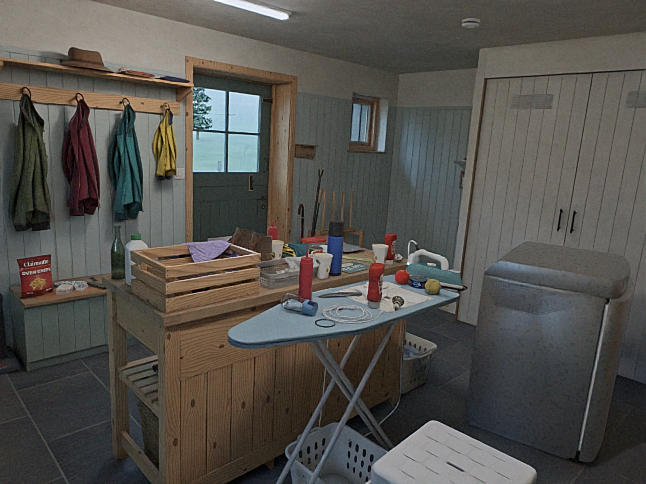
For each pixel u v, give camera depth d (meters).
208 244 2.059
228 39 3.833
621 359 3.340
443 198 5.121
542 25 3.031
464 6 2.734
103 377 2.927
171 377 1.723
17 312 2.966
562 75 3.434
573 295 2.250
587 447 2.315
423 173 5.273
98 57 2.984
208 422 1.886
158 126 3.514
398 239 5.619
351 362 2.458
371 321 1.663
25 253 3.119
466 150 4.869
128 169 3.310
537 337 2.366
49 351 2.979
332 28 3.447
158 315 1.663
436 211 5.201
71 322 3.038
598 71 3.237
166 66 3.527
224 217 4.437
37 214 3.026
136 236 1.933
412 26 3.253
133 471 2.132
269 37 3.880
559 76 3.449
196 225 4.249
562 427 2.362
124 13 3.258
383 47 3.997
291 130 4.436
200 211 4.251
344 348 2.395
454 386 3.083
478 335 2.529
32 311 2.868
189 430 1.829
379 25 3.280
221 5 3.023
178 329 1.705
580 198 3.429
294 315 1.675
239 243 2.366
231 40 3.853
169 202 3.749
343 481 2.145
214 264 1.770
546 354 2.354
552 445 2.401
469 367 3.367
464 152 4.887
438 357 3.503
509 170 3.788
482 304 2.493
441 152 5.083
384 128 5.416
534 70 3.535
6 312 3.108
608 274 2.257
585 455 2.325
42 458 2.180
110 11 3.195
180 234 3.868
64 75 3.079
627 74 3.144
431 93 5.098
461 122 4.878
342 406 2.476
